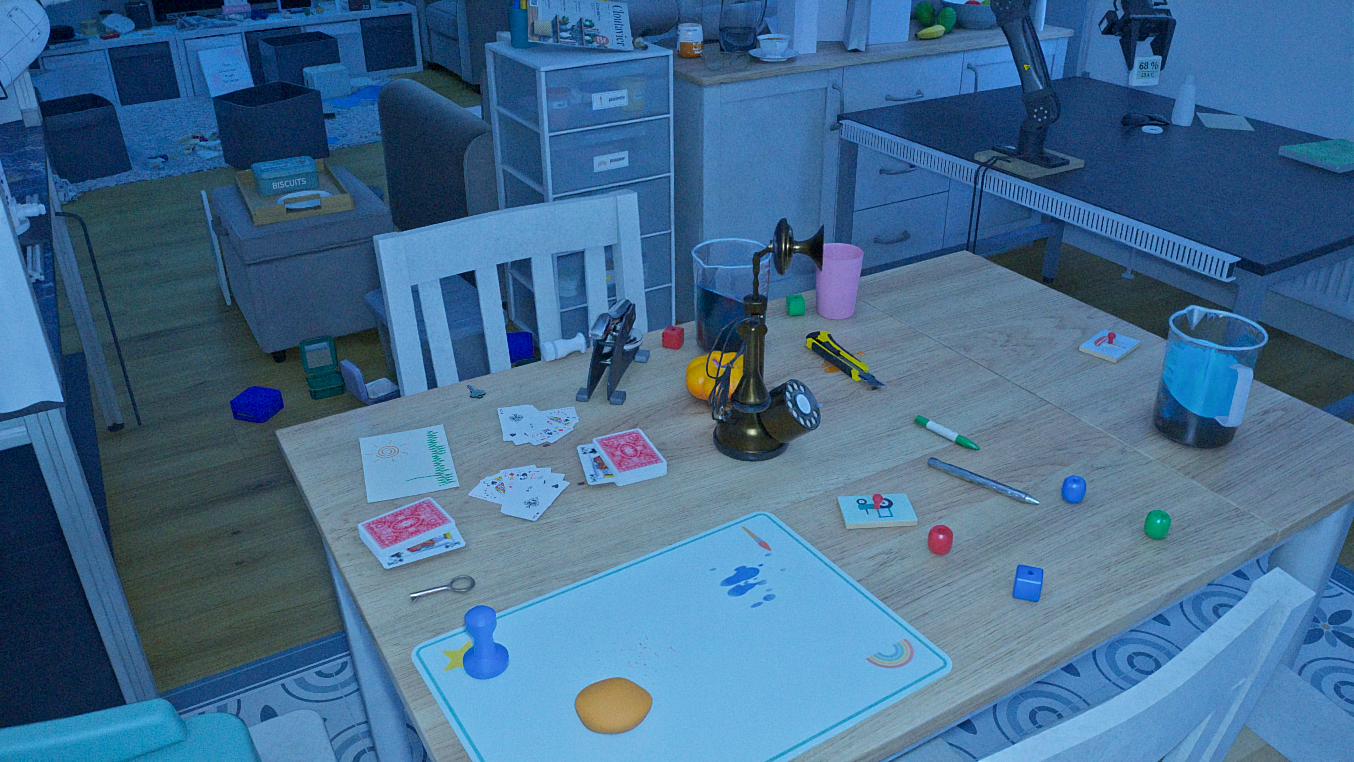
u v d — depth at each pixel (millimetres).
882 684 935
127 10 6012
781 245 1146
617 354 1407
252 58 6215
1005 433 1315
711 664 960
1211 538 1118
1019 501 1185
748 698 922
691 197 3108
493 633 999
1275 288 3146
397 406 1391
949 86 3363
